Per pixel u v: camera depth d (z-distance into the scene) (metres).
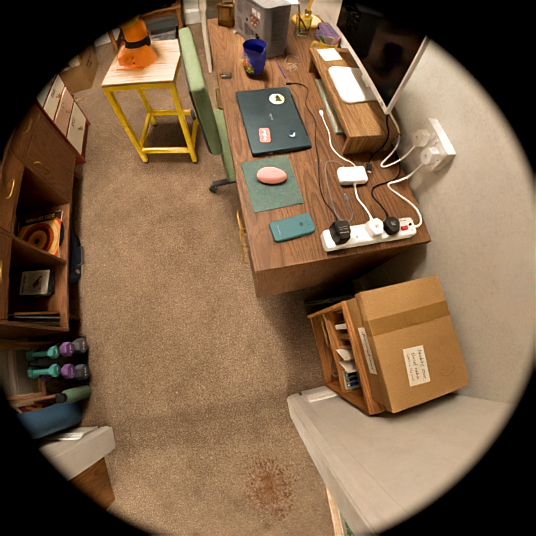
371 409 0.791
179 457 1.231
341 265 0.974
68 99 1.446
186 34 0.793
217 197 1.640
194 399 1.315
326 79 0.854
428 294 0.760
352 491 0.445
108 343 1.367
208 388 1.334
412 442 0.589
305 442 0.908
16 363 1.193
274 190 0.826
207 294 1.469
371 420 0.805
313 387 1.360
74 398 1.137
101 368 1.329
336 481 0.514
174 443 1.249
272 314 1.455
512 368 0.577
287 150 0.864
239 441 1.269
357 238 0.761
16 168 0.963
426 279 0.773
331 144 0.892
